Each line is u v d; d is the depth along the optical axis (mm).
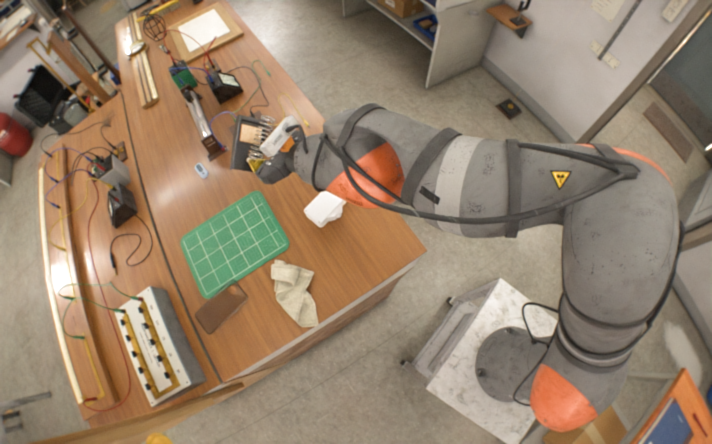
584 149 312
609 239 225
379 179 455
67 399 1264
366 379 1406
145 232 841
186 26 1211
